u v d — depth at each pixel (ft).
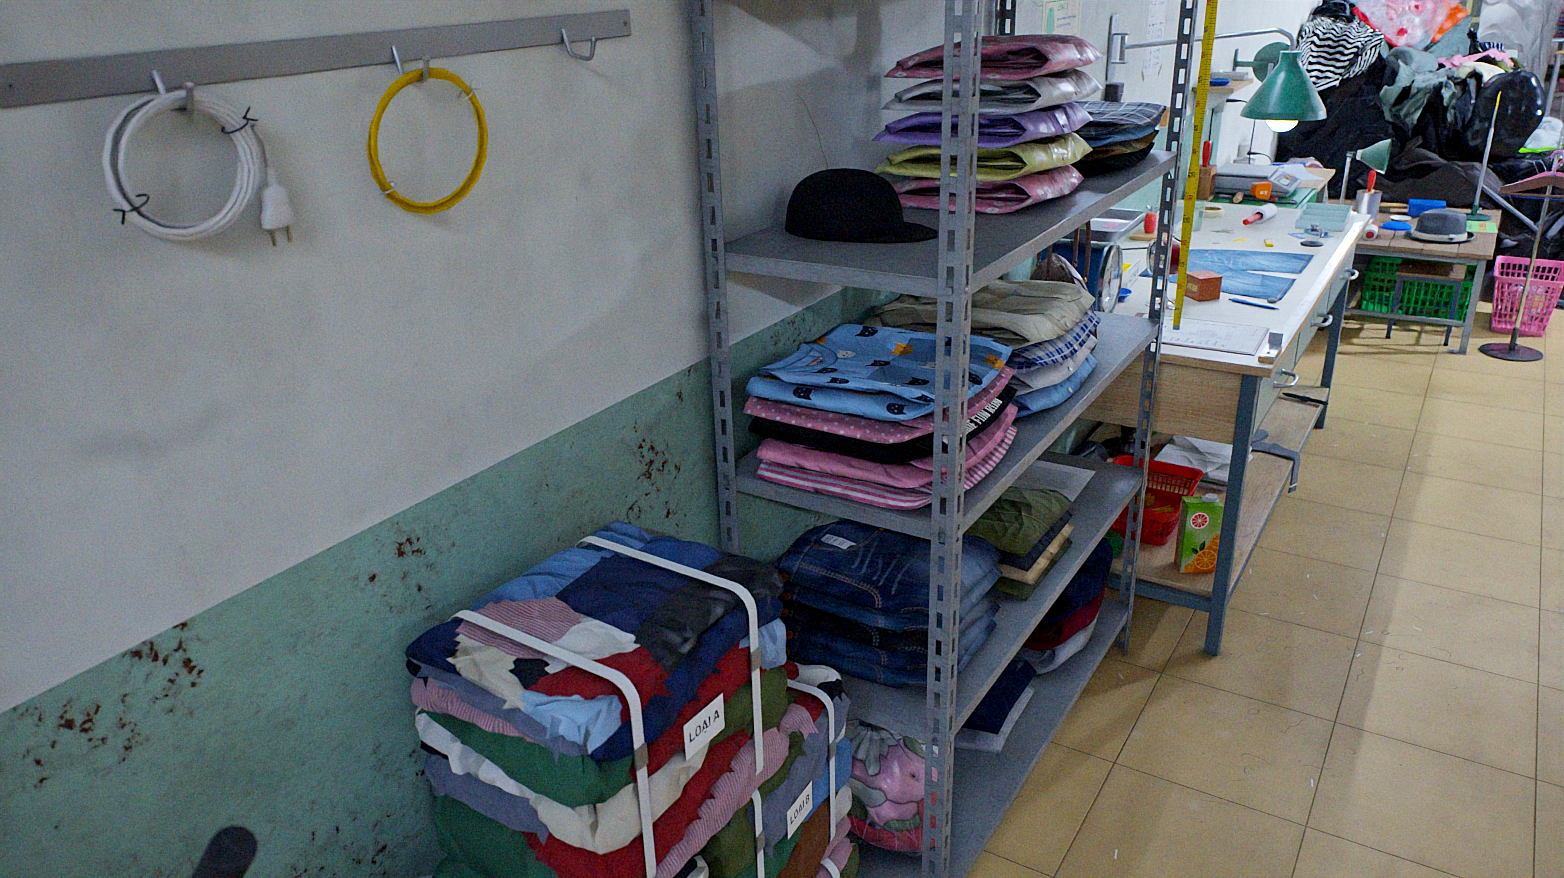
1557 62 32.375
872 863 6.858
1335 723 8.647
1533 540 11.140
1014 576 7.219
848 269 5.325
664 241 5.510
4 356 3.106
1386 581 10.526
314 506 4.067
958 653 6.426
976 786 7.460
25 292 3.121
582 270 5.046
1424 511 11.779
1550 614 9.924
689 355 5.868
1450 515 11.679
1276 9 17.375
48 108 3.083
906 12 7.183
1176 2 12.495
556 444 5.117
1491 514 11.668
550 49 4.629
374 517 4.309
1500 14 24.809
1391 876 7.218
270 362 3.807
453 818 4.428
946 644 5.779
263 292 3.737
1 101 2.975
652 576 4.629
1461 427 13.752
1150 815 7.801
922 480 5.623
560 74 4.703
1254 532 10.366
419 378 4.368
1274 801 7.886
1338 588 10.441
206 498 3.701
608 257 5.180
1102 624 9.192
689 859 4.543
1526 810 7.718
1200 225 12.687
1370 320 17.708
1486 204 18.014
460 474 4.647
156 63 3.295
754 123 5.975
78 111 3.149
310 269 3.871
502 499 4.886
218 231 3.432
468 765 4.230
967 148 4.795
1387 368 15.715
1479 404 14.404
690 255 5.712
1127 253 11.640
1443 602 10.161
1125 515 10.219
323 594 4.173
